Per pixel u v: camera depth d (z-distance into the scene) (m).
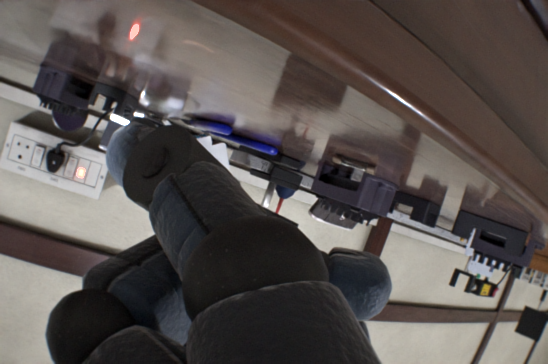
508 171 0.160
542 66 0.207
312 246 0.058
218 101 0.235
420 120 0.127
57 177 0.651
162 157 0.071
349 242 1.112
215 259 0.054
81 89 0.432
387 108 0.121
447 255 1.397
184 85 0.216
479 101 0.137
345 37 0.100
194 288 0.053
